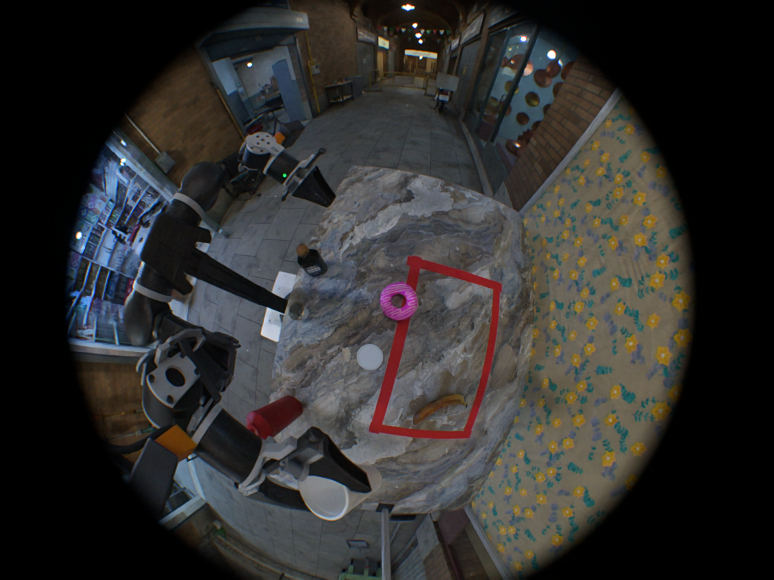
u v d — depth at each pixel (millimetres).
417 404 433
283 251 1437
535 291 502
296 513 694
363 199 601
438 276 524
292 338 479
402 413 427
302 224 1506
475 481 327
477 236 564
